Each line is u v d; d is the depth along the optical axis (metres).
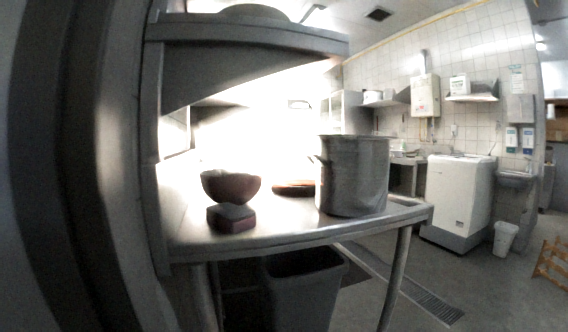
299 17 2.526
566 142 1.721
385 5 2.038
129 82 0.235
